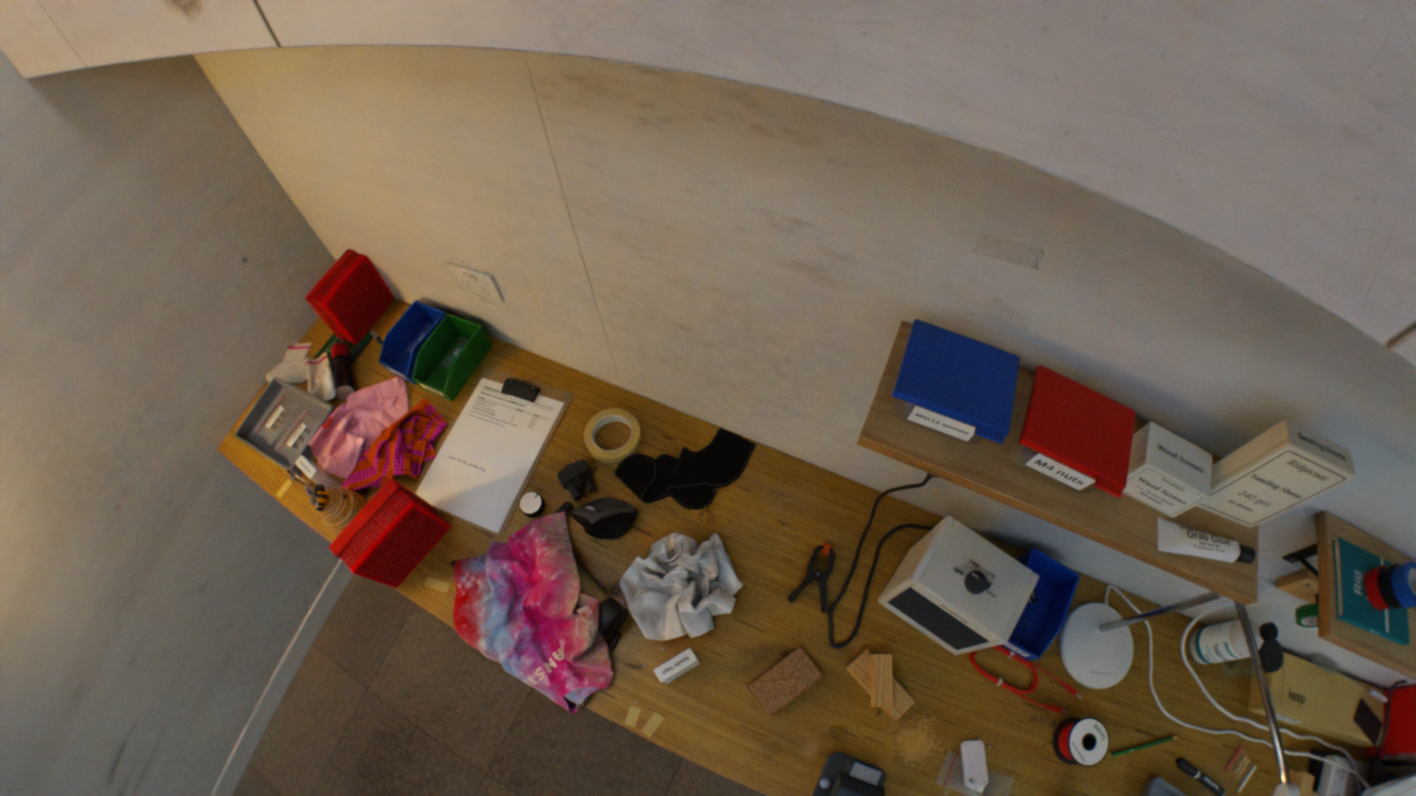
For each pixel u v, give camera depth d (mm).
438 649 1565
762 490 1005
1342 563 439
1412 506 395
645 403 1094
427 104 614
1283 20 77
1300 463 372
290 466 1035
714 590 886
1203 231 133
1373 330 118
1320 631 429
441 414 1092
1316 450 359
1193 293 395
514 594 903
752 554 950
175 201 777
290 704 1455
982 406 487
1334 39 72
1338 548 451
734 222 599
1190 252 368
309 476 929
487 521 979
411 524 855
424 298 1176
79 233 620
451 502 997
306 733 1416
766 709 803
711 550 911
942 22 125
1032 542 905
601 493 1007
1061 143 137
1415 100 68
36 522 665
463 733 1448
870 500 992
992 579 722
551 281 877
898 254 535
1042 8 109
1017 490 511
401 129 678
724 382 917
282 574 1376
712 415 1042
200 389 980
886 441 538
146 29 248
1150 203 137
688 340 854
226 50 245
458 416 1085
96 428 761
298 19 207
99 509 800
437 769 1394
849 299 624
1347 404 372
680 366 936
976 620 696
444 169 725
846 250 563
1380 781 598
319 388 1095
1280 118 95
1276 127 97
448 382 1069
